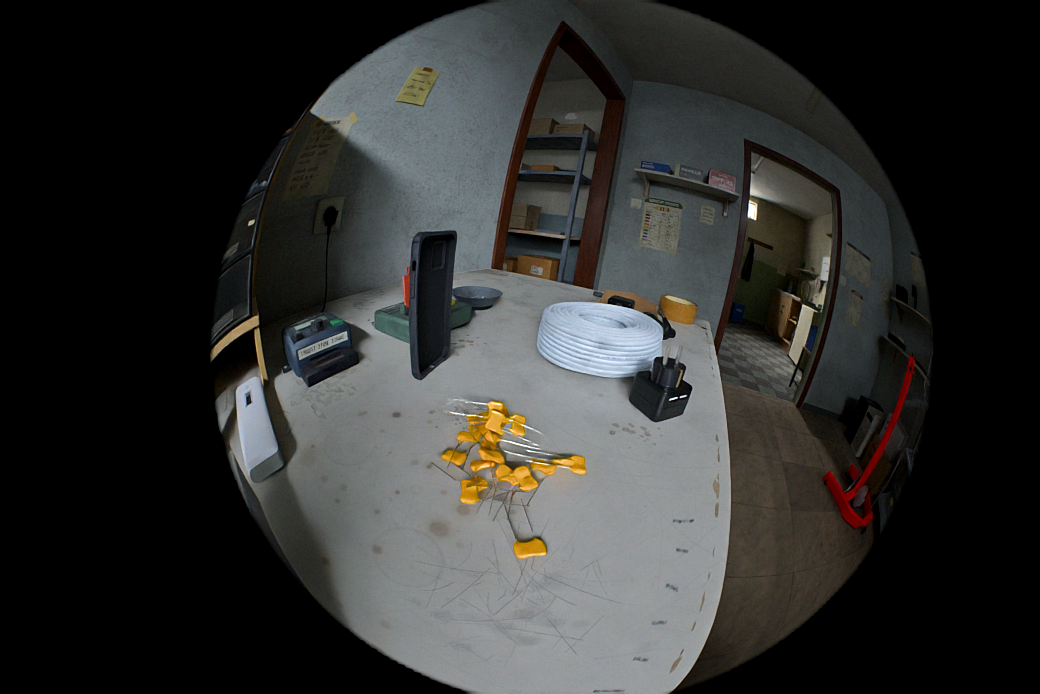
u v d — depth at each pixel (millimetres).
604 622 98
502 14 273
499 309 578
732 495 1120
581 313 437
